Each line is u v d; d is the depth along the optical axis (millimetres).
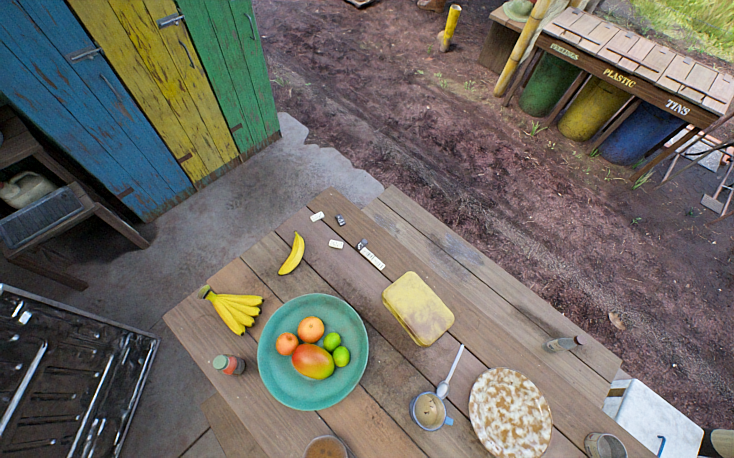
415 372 918
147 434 1409
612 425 881
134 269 1774
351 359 905
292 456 806
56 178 1734
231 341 932
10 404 901
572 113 2381
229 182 2101
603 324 1773
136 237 1737
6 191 1413
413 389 897
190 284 1751
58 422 1049
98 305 1668
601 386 1207
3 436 880
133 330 1362
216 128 1801
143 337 1454
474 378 920
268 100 1955
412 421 859
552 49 2118
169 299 1704
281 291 1014
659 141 2160
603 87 2114
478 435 832
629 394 1322
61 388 1047
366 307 1003
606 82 2085
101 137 1384
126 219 1844
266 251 1078
